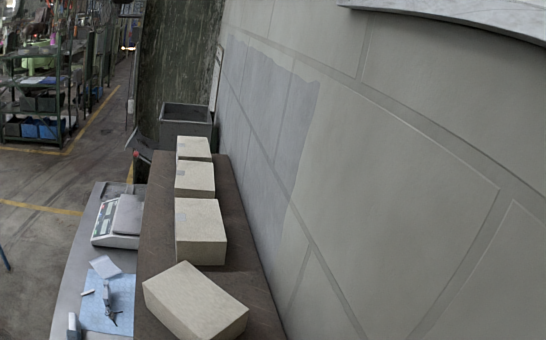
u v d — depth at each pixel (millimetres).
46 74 5559
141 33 1532
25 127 3136
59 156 3260
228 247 606
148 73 1723
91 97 4661
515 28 115
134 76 1703
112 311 915
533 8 100
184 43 1712
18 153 3010
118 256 1206
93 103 5036
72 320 741
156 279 410
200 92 1859
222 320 370
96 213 1423
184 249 515
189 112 1357
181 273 435
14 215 2074
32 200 2371
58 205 2464
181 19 1648
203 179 711
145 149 1209
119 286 1050
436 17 186
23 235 1922
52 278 1689
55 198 2539
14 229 1925
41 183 2665
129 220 1296
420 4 191
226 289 500
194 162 777
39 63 5260
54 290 1601
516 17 113
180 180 685
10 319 1153
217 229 557
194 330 343
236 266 560
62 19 6234
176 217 561
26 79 3111
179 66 1760
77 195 2705
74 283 971
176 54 1726
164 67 1737
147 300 404
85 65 4094
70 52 3355
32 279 1580
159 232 597
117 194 1624
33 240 1932
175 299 385
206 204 623
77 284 974
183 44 1713
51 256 1877
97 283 1020
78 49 6399
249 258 588
